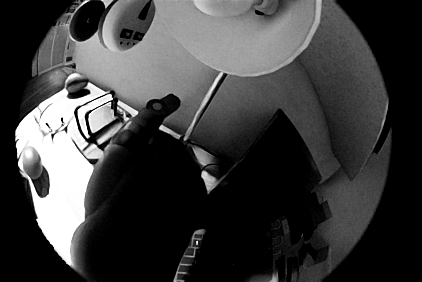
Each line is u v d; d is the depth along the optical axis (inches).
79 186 3.30
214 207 5.88
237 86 10.16
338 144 9.04
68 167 3.19
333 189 18.43
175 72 9.70
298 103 10.02
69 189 2.48
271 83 9.35
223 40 3.33
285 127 3.87
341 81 2.80
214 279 2.72
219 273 3.26
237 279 2.78
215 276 2.96
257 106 11.23
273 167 4.73
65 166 2.99
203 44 3.54
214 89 6.11
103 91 9.89
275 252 6.21
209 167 12.43
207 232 6.13
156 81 10.32
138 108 12.49
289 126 3.86
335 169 19.89
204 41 3.48
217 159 14.28
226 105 11.60
